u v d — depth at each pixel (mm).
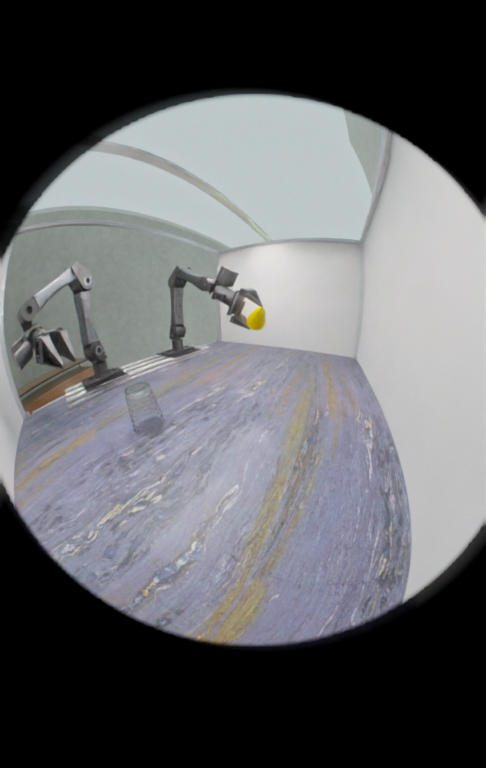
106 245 1479
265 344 1133
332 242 704
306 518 145
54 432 184
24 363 105
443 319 126
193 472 215
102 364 441
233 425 336
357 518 127
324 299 860
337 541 104
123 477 172
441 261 94
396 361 317
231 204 445
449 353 116
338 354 928
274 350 996
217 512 156
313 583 57
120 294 2133
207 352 941
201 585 55
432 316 157
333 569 68
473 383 64
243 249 957
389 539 76
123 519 106
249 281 1027
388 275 347
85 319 336
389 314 373
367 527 108
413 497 110
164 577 52
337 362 784
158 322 3097
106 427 272
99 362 435
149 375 590
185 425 326
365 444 258
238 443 286
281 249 855
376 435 276
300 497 178
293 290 924
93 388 375
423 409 171
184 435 296
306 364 741
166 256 2747
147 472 197
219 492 187
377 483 170
